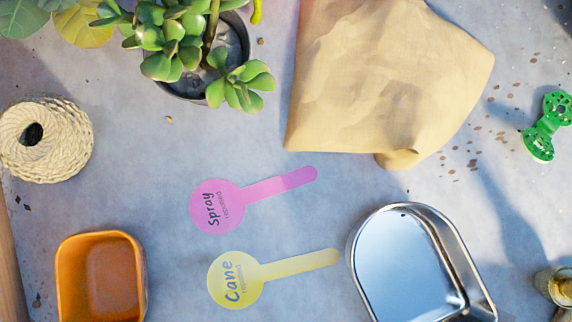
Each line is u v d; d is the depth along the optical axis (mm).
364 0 497
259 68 386
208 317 488
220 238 495
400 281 491
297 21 516
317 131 479
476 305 465
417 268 492
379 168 502
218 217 495
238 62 448
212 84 384
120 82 510
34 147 437
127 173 501
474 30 516
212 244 494
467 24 516
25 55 512
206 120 506
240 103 382
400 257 493
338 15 494
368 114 457
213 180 498
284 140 500
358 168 502
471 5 518
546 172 502
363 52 474
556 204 499
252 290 488
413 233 495
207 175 501
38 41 514
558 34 516
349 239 474
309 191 500
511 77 511
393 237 495
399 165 493
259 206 498
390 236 495
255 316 488
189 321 487
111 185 500
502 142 505
